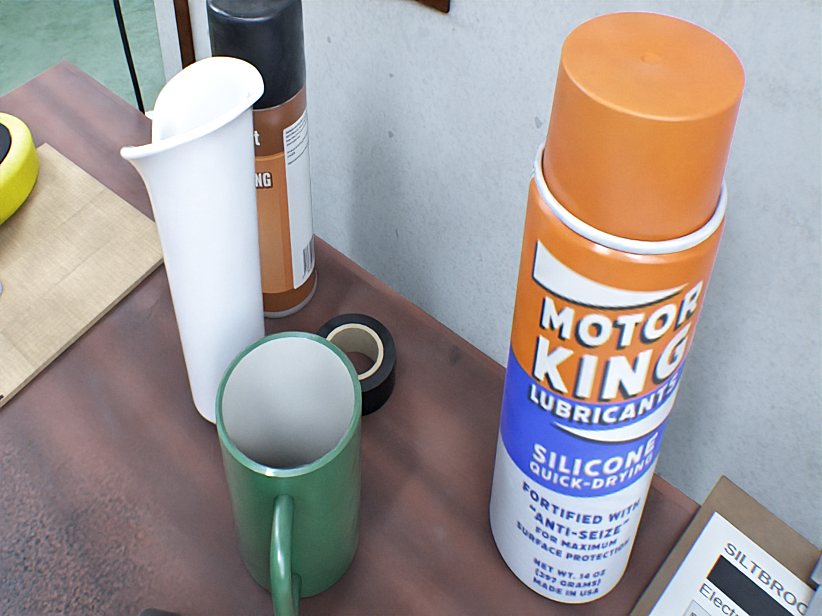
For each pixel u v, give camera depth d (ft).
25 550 1.548
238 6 1.553
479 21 1.857
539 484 1.278
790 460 1.707
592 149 0.975
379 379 1.687
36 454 1.703
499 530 1.444
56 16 8.997
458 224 2.184
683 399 1.853
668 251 0.984
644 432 1.165
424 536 1.505
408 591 1.435
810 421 1.636
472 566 1.458
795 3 1.349
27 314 1.977
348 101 2.324
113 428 1.735
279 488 1.255
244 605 1.439
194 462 1.659
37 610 1.463
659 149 0.928
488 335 2.275
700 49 1.000
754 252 1.580
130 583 1.485
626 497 1.244
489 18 1.833
